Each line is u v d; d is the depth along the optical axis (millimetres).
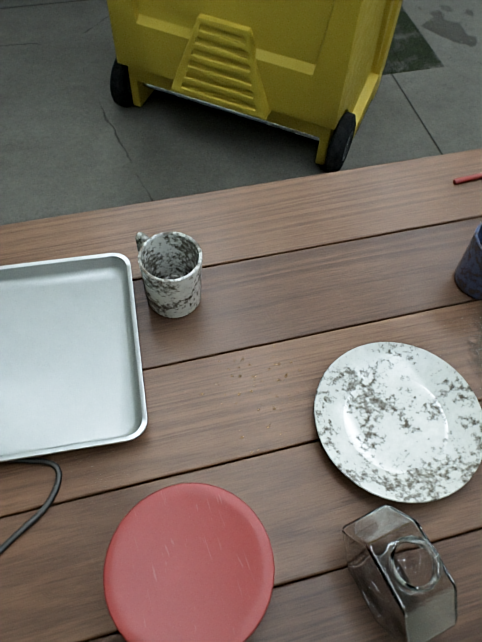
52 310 755
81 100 2102
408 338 757
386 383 717
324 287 796
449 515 639
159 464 655
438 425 690
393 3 1846
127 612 499
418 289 801
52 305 759
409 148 2039
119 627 492
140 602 504
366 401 703
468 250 761
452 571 607
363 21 1545
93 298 767
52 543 606
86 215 846
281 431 682
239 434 678
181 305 732
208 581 515
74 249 812
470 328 770
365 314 775
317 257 823
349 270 813
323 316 771
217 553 528
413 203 887
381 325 766
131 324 732
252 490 644
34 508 625
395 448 673
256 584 515
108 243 820
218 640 490
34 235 822
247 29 1619
